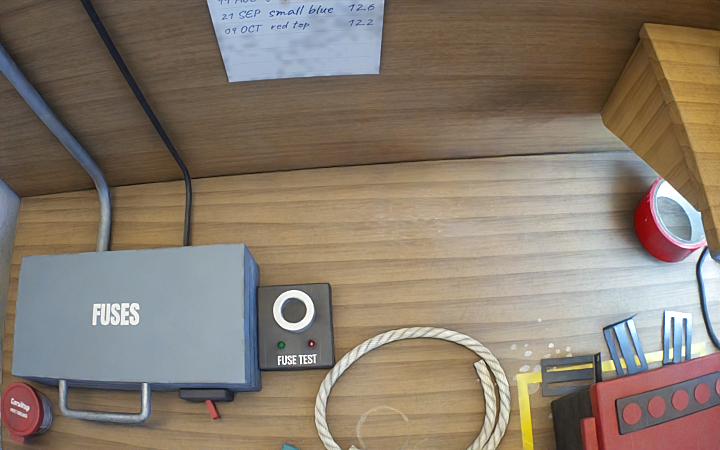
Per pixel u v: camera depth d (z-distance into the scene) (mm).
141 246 683
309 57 509
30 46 438
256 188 709
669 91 441
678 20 462
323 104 588
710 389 434
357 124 629
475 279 655
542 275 654
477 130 654
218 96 557
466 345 616
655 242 632
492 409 583
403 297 650
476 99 594
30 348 548
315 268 666
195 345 550
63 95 518
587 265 656
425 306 645
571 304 638
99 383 557
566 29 485
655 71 462
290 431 593
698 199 411
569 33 491
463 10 463
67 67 478
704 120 423
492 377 610
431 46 508
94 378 536
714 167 405
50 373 537
